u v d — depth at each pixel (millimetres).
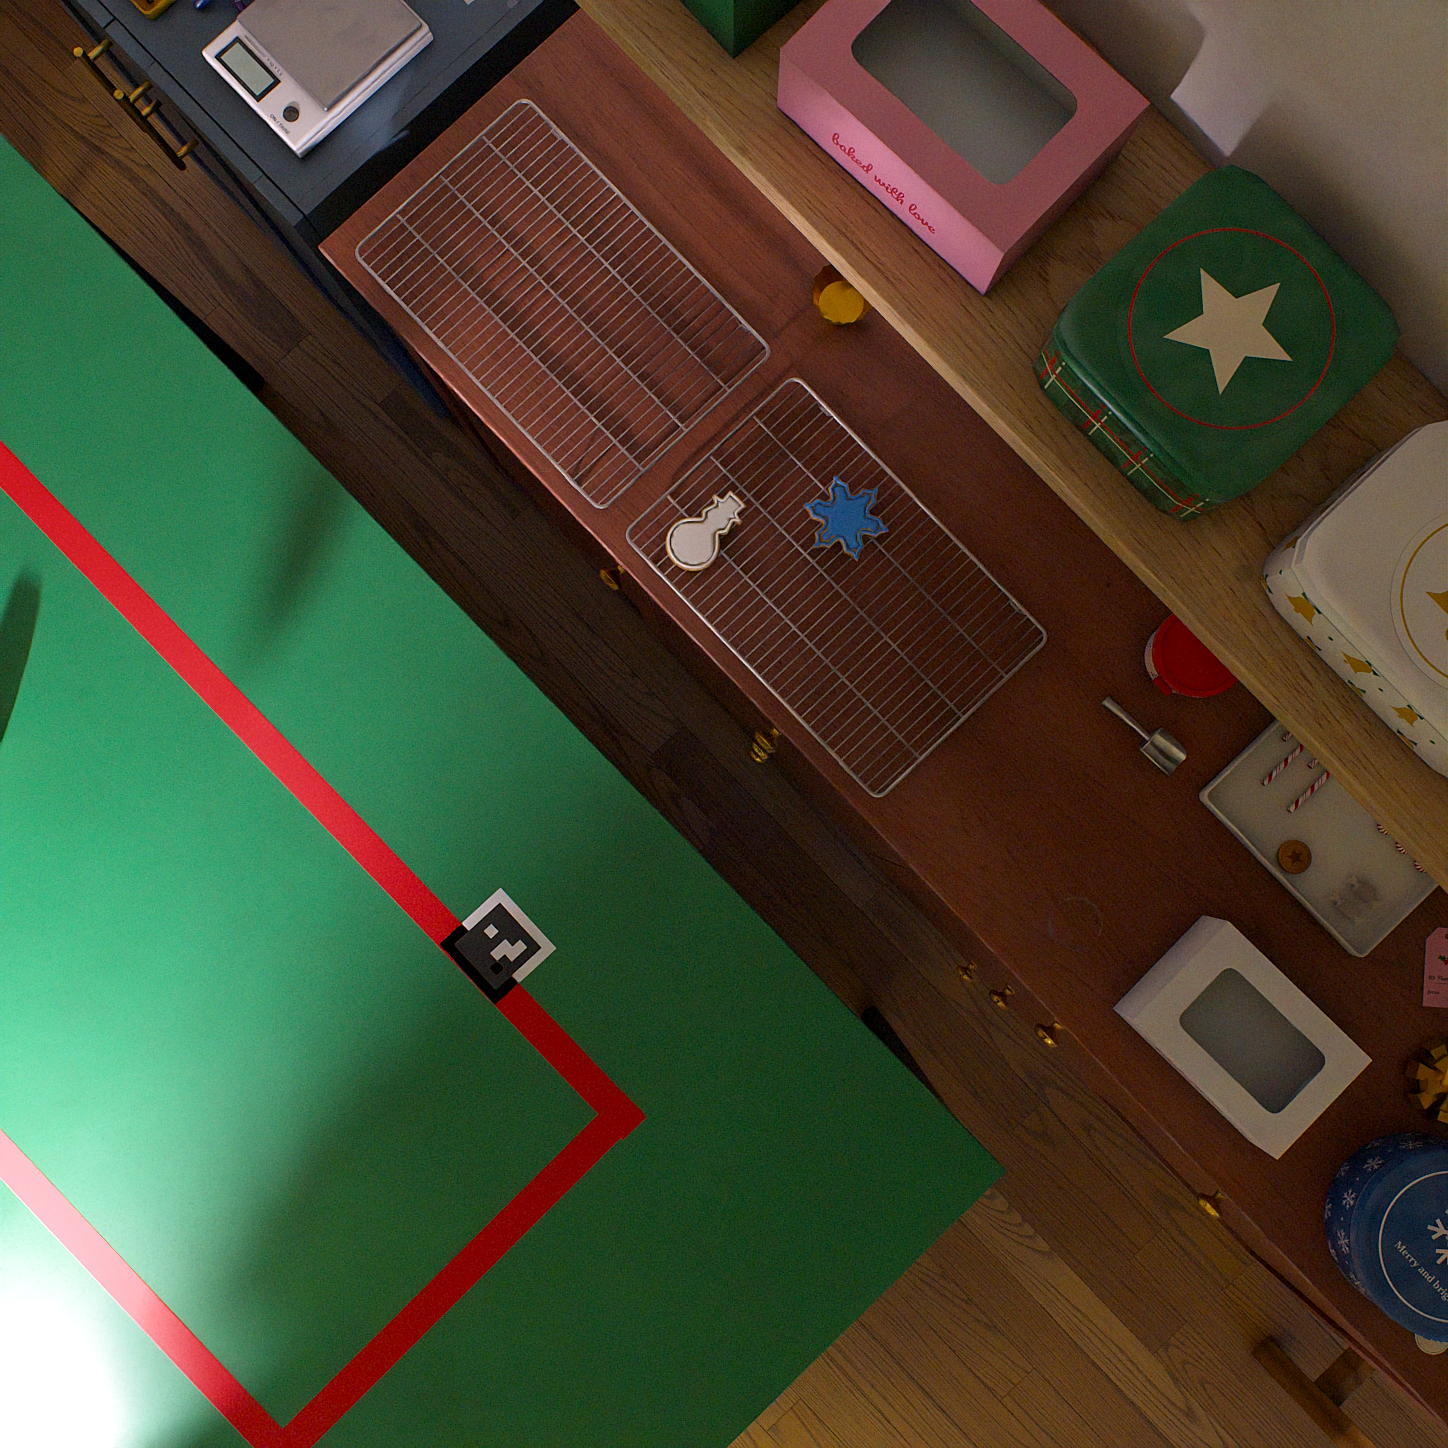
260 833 1285
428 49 1405
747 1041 1275
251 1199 1267
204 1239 1265
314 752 1289
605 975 1278
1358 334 769
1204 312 770
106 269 1314
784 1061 1274
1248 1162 1286
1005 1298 2122
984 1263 2125
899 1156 1270
